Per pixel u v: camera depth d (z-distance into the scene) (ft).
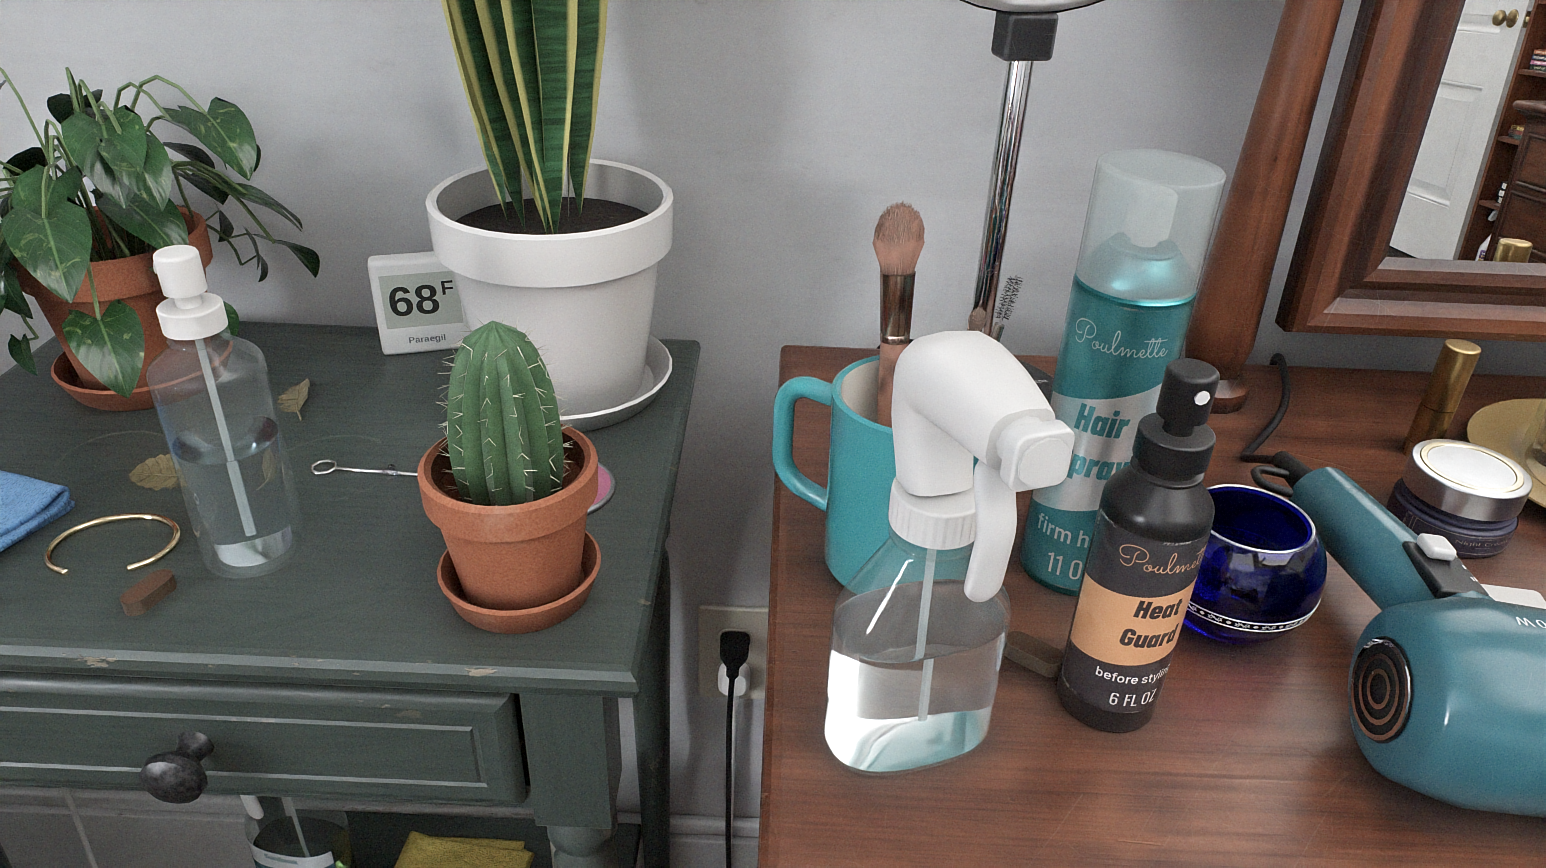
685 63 2.392
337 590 1.801
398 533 1.939
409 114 2.468
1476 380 2.450
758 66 2.391
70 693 1.776
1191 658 1.633
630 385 2.314
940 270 2.634
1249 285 2.147
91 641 1.679
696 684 3.387
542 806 1.924
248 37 2.388
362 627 1.726
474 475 1.610
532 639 1.716
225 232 2.419
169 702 1.781
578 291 2.070
